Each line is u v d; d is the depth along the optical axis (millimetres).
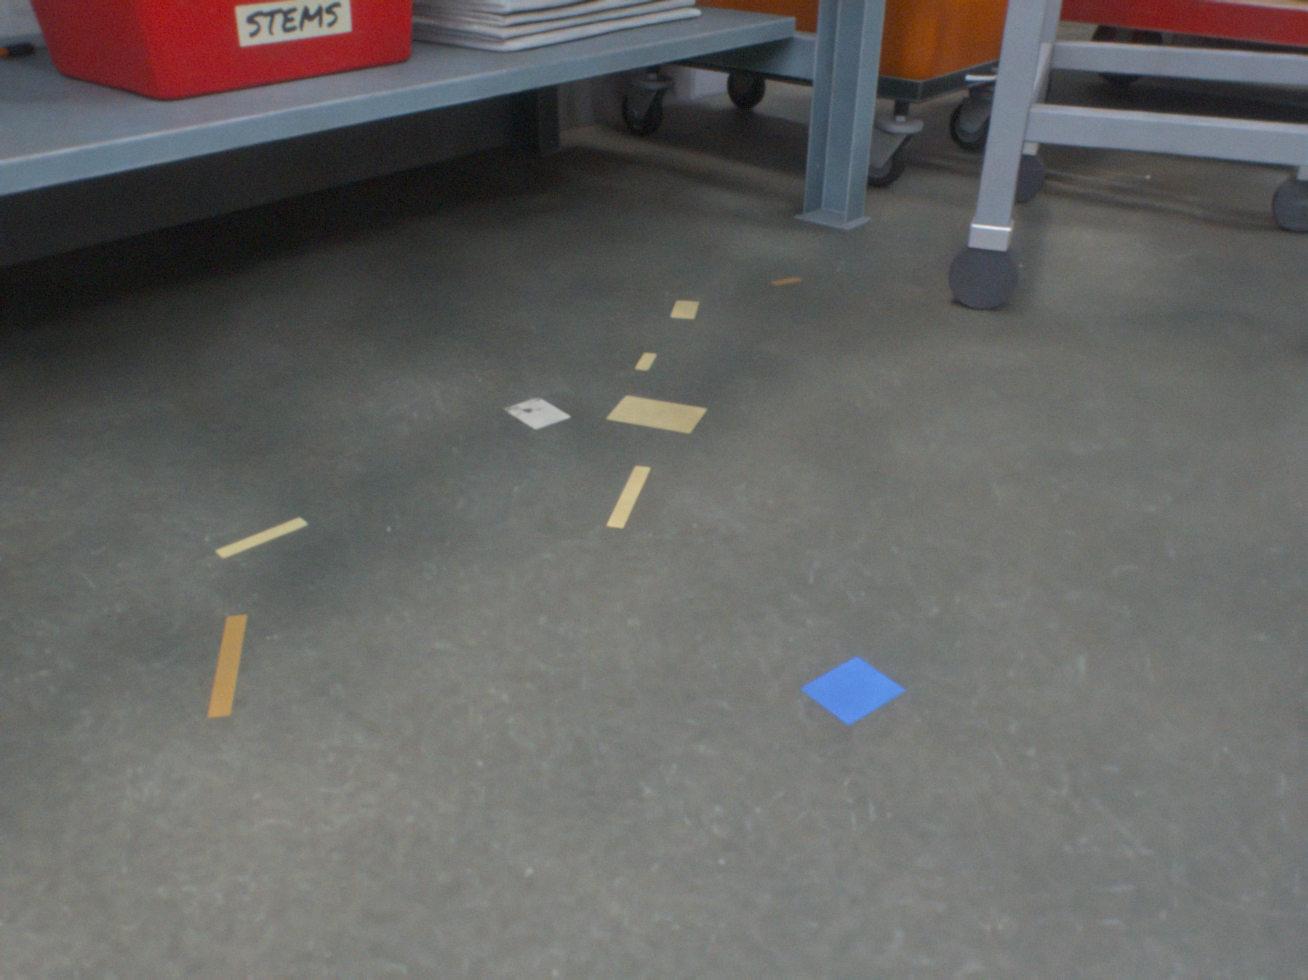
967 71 1536
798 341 1088
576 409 956
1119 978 484
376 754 597
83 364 1025
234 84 914
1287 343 1098
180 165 1364
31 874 526
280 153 1462
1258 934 505
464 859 537
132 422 926
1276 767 596
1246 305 1186
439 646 676
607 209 1463
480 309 1153
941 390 996
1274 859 542
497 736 610
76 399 962
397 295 1185
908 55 1454
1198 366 1048
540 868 532
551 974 483
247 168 1433
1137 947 498
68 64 947
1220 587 738
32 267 1248
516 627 693
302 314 1136
